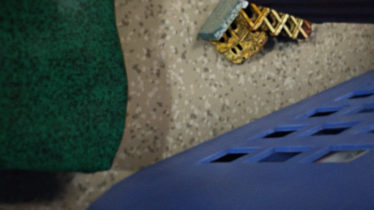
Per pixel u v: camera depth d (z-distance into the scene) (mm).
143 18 312
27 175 275
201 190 240
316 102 364
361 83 389
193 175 265
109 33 269
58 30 254
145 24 313
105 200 286
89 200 297
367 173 199
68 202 290
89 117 265
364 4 61
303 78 396
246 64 361
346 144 245
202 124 341
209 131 345
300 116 337
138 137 314
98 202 289
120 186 293
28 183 276
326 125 297
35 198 278
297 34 372
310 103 367
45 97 252
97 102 268
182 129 332
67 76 257
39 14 248
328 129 409
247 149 292
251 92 365
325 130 407
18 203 273
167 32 322
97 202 290
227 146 307
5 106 241
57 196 286
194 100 337
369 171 201
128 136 310
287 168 233
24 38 245
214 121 347
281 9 78
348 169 210
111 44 270
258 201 205
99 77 268
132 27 308
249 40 348
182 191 247
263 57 370
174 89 327
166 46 322
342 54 421
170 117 326
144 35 313
